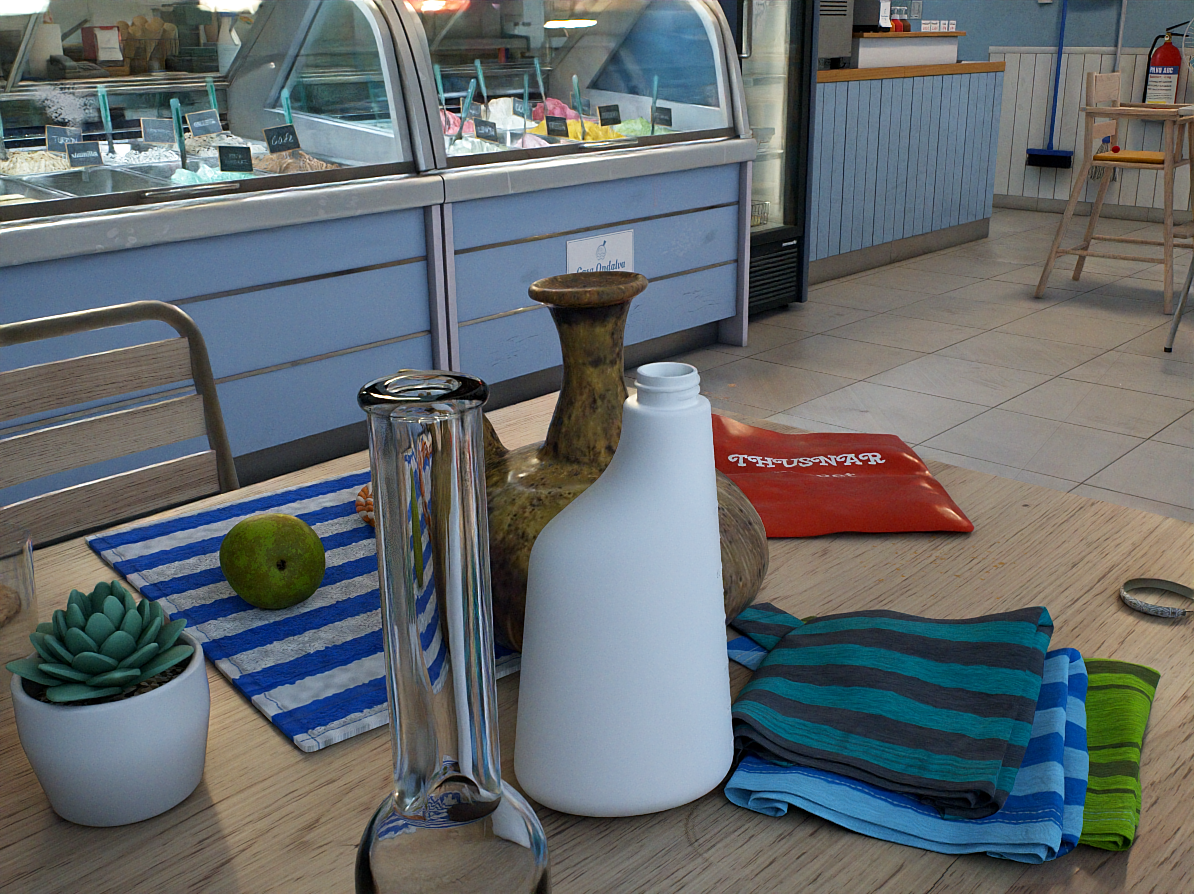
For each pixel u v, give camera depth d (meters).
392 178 3.119
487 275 3.410
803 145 4.637
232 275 2.825
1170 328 4.543
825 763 0.559
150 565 0.803
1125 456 3.202
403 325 3.229
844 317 4.764
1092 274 5.542
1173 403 3.645
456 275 3.327
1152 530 0.849
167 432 1.359
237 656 0.683
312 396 3.064
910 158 5.734
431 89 3.161
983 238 6.496
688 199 3.987
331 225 2.995
